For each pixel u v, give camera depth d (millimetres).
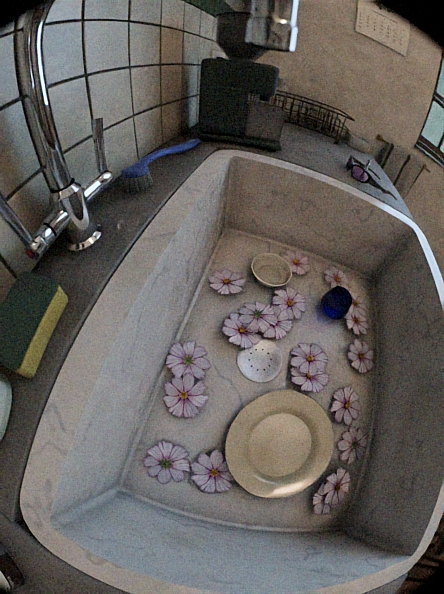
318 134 592
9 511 83
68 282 217
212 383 375
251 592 73
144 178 287
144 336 260
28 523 85
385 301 432
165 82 281
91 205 287
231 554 152
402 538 90
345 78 437
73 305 204
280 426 336
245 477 281
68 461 137
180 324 417
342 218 419
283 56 455
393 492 180
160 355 345
